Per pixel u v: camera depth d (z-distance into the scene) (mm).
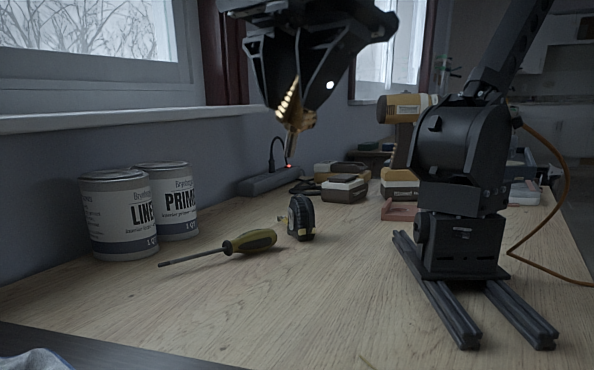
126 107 955
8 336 520
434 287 574
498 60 535
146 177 746
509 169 1377
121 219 731
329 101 1899
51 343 503
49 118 655
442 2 4217
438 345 485
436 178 606
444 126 528
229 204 1152
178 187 828
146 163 866
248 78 1277
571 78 7754
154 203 829
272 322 542
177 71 1096
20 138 695
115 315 569
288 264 729
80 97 848
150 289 645
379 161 2189
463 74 5233
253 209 1095
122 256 757
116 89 923
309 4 333
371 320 542
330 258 752
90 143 816
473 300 589
